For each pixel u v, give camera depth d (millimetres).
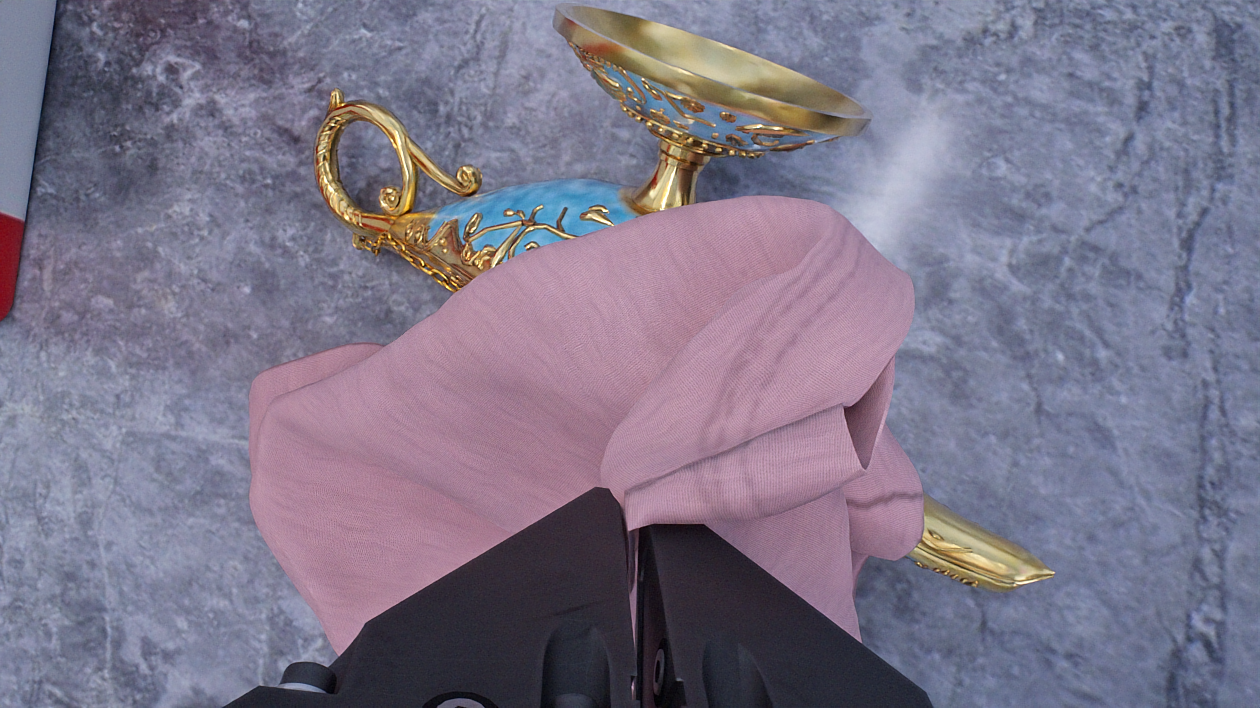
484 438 198
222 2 267
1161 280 217
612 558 124
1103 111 224
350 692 87
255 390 242
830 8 238
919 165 229
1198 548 208
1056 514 213
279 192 256
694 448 148
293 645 238
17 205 262
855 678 105
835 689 103
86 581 249
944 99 231
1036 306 220
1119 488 212
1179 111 221
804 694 101
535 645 101
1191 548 208
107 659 245
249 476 246
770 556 164
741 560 130
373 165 253
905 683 106
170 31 269
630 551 135
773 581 126
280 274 253
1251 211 216
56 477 255
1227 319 213
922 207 228
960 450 219
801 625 115
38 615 250
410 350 189
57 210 267
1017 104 228
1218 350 213
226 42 265
